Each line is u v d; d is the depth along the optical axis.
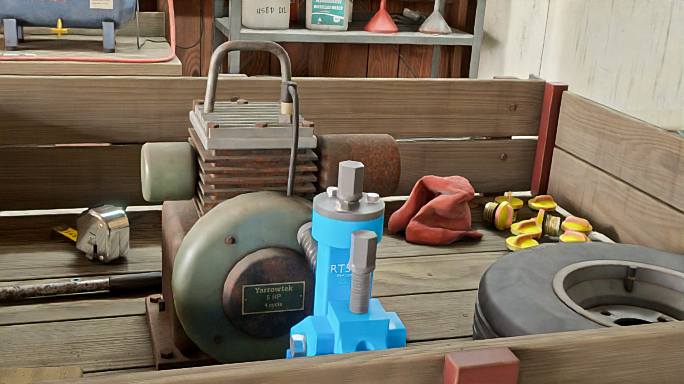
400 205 1.633
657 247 1.385
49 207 1.468
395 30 3.080
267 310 0.930
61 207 1.474
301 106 1.545
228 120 0.981
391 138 1.031
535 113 1.696
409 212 1.472
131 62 2.625
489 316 0.998
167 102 1.470
